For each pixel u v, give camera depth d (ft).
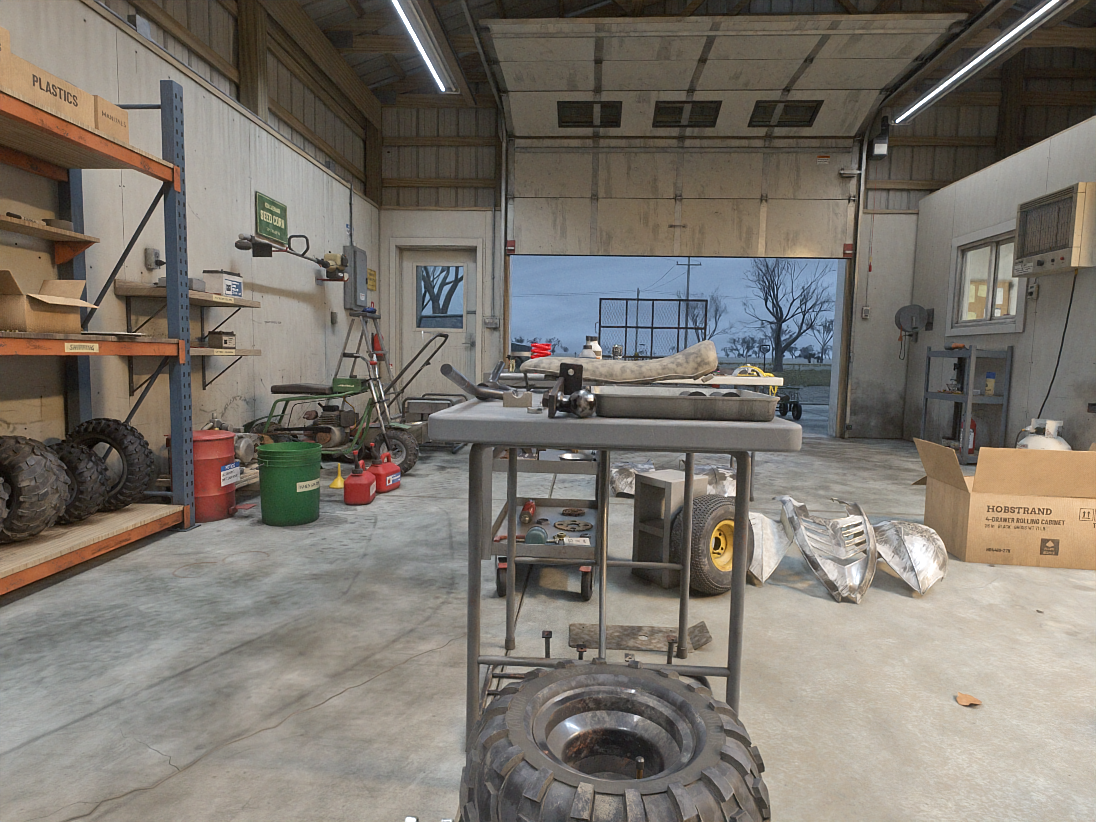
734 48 16.941
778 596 7.250
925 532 7.774
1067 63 21.574
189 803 3.756
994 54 16.043
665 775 2.341
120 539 8.081
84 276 9.329
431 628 6.213
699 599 7.109
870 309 22.085
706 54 17.295
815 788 4.005
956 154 22.078
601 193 22.038
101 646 5.695
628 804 2.092
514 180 22.170
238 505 10.193
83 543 7.465
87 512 8.160
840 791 3.982
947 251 19.854
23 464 7.116
